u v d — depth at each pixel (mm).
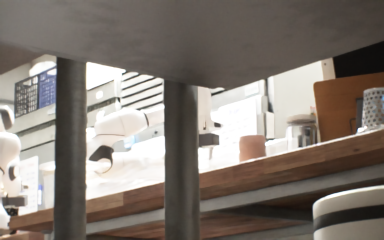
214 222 3242
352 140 2202
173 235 1009
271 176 2433
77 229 1178
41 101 6684
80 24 845
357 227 1573
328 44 911
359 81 2532
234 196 2671
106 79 5988
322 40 899
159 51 924
